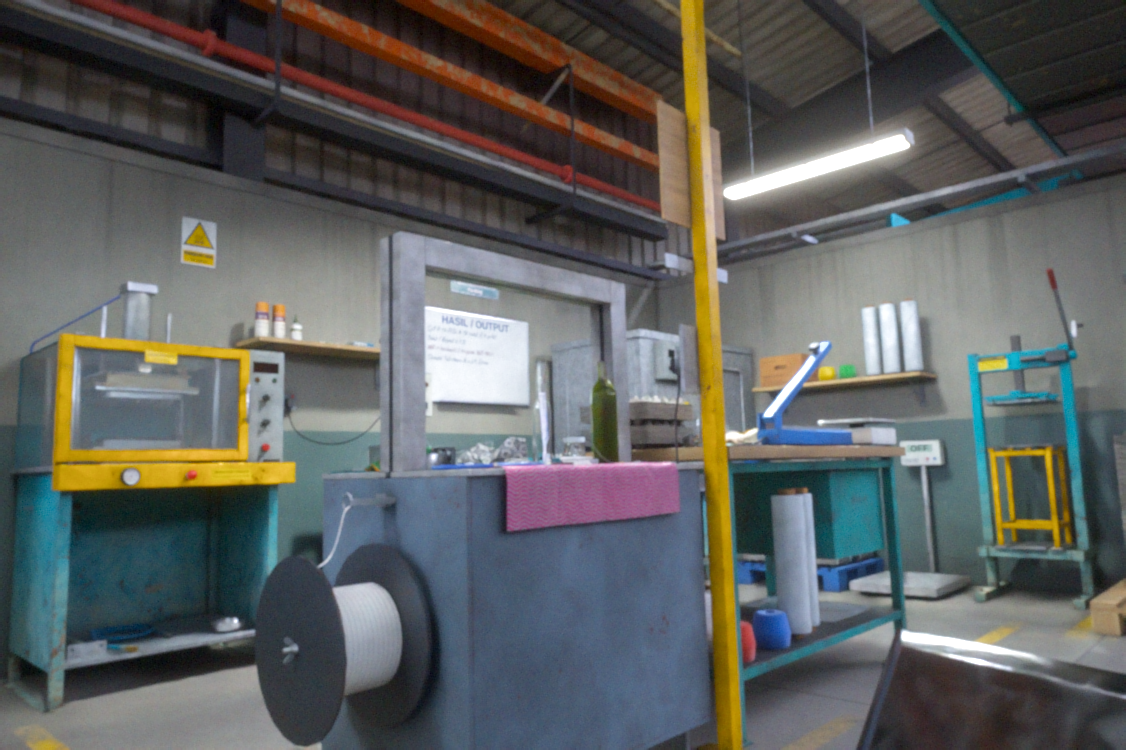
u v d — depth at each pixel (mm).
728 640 2171
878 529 3157
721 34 6522
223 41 4094
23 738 2474
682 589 2119
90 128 3815
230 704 2785
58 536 2858
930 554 5043
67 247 3583
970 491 4976
